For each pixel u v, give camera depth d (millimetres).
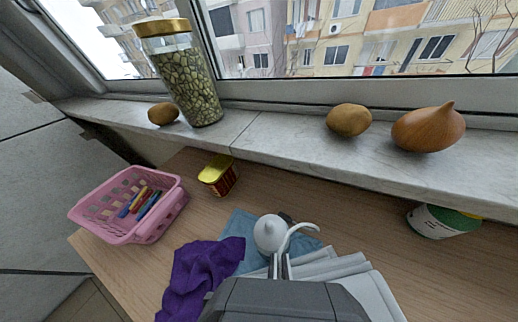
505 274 200
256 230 199
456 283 200
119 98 654
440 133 160
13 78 517
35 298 722
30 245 633
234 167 355
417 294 196
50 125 609
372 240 250
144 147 839
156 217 254
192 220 319
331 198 318
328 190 334
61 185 674
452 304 186
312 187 346
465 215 187
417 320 180
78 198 734
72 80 785
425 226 228
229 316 78
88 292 876
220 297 88
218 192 327
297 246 256
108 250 292
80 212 293
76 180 714
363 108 209
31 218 619
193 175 428
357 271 183
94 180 774
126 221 333
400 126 188
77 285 898
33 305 721
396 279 210
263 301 84
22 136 558
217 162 339
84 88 796
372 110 262
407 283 205
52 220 673
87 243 309
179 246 281
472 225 187
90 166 747
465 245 229
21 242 610
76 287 896
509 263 208
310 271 196
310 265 200
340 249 246
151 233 273
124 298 232
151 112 343
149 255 276
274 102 355
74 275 838
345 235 261
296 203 319
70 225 730
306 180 363
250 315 78
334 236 261
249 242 270
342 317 75
